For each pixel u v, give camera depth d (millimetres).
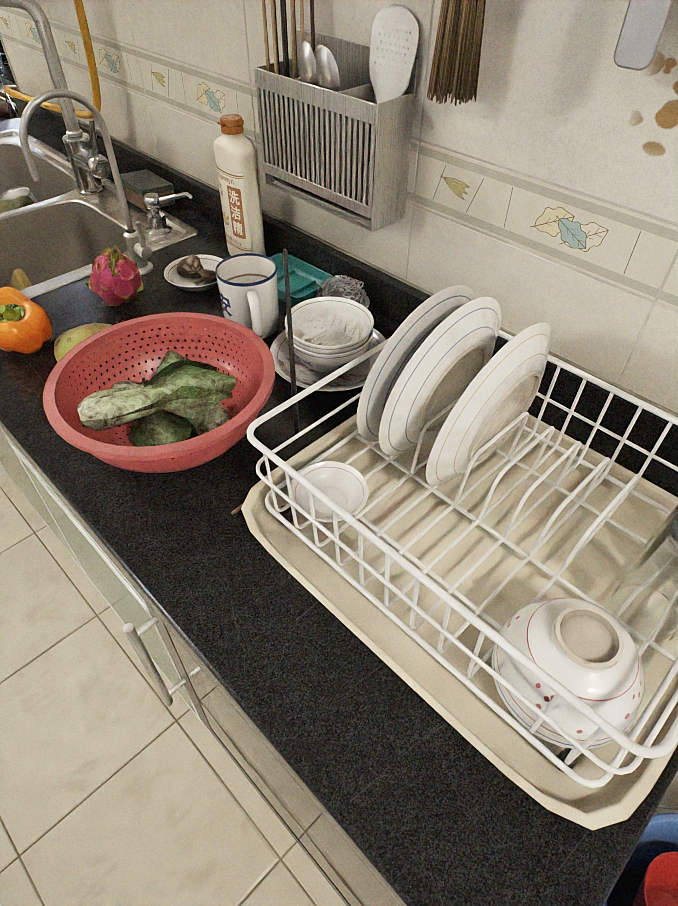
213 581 566
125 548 592
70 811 1077
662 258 579
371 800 436
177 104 1034
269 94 776
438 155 703
